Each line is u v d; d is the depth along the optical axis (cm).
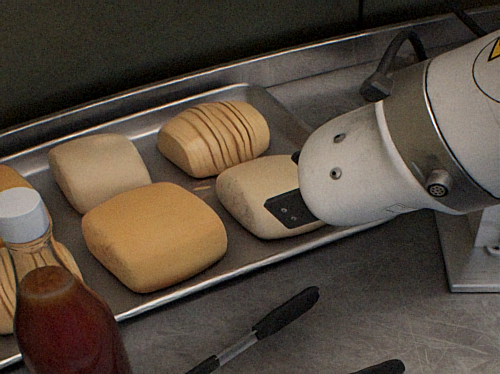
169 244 68.0
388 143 32.2
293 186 71.9
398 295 71.9
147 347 68.6
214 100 86.1
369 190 34.1
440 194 32.0
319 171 35.2
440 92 30.4
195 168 78.0
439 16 92.7
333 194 35.0
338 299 71.6
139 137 84.6
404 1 96.9
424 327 69.8
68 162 74.1
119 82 89.1
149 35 85.1
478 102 29.4
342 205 35.2
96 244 70.1
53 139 80.9
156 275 69.2
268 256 70.7
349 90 90.2
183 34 87.1
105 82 88.1
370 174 33.6
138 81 90.2
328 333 69.4
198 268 71.3
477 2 102.3
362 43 90.7
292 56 87.9
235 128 78.2
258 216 72.0
